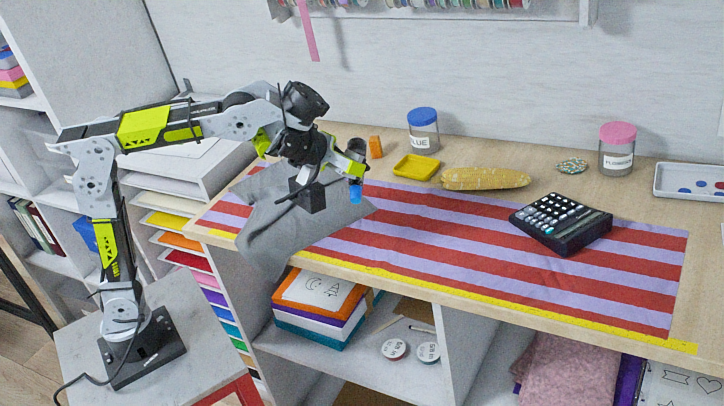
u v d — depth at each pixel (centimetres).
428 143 139.3
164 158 153.5
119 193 100.6
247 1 153.2
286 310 158.0
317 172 98.5
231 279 151.4
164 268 188.9
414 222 122.3
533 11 118.0
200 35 168.8
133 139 89.1
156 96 180.0
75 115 158.4
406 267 112.7
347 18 141.6
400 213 125.8
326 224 127.3
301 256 120.9
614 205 115.7
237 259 152.2
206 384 108.0
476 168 125.8
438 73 138.6
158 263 186.5
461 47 131.8
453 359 124.5
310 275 161.4
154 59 177.2
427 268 111.4
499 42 126.8
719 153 118.5
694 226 107.4
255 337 163.7
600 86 122.0
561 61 122.8
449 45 132.9
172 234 180.2
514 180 123.0
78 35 155.5
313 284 158.4
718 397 125.4
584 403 126.8
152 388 109.6
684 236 105.8
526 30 122.4
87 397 110.7
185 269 135.0
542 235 109.1
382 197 131.4
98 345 118.8
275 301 158.1
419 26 133.7
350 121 160.8
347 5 129.8
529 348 143.6
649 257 103.5
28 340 252.2
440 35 132.5
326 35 147.6
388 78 146.3
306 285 158.6
